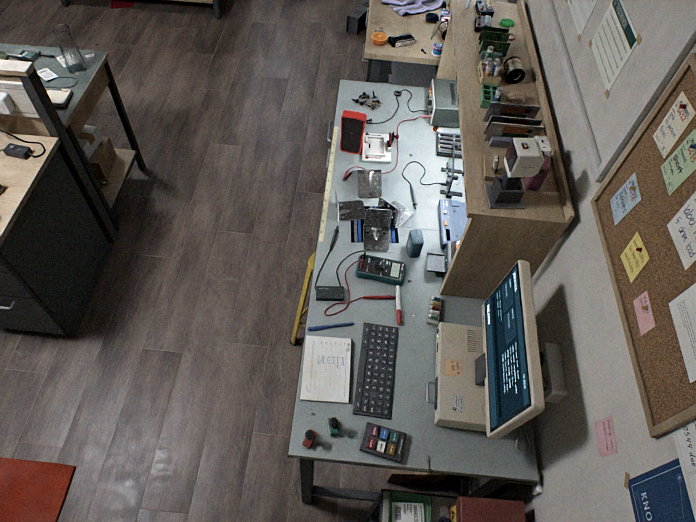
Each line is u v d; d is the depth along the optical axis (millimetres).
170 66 3560
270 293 2543
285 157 3092
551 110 1579
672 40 983
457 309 1639
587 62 1354
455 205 1846
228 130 3208
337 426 1392
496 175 1384
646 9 1086
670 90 953
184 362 2316
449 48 2099
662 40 1016
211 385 2260
